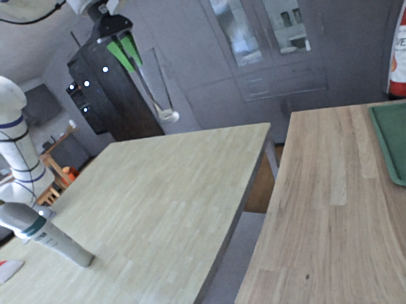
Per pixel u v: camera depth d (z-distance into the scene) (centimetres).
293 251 37.2
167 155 95.2
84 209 87.9
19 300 56.4
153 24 163.9
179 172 79.3
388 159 40.3
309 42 124.2
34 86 382.2
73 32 207.8
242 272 98.5
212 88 187.3
